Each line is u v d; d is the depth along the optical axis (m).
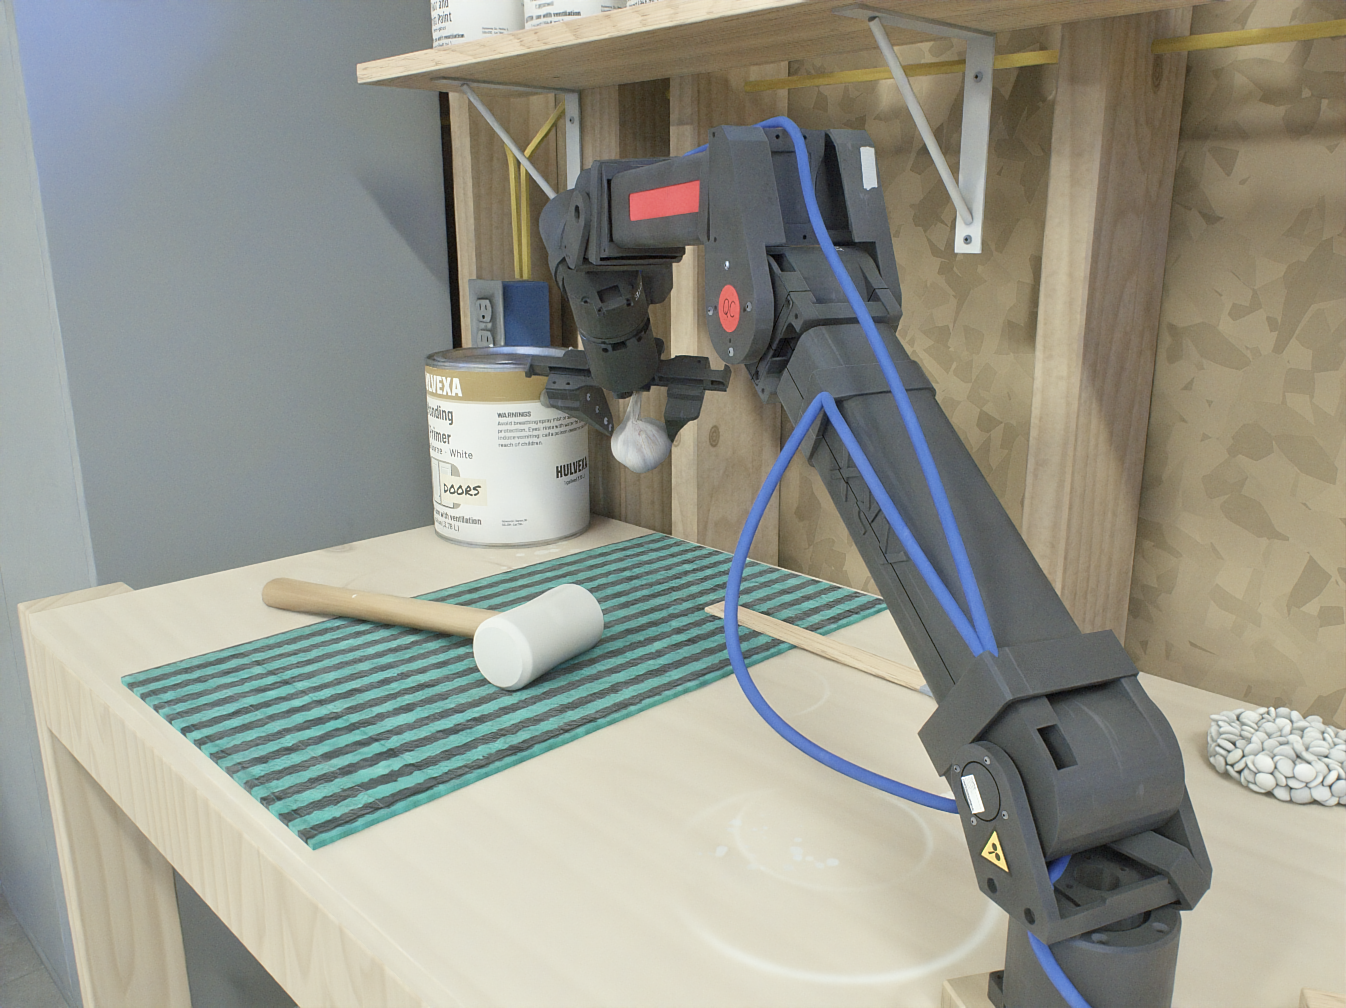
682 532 1.160
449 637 0.865
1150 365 0.899
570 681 0.782
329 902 0.554
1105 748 0.393
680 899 0.538
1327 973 0.483
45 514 1.260
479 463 1.091
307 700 0.751
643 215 0.677
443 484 1.122
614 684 0.776
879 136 1.059
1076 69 0.772
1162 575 0.934
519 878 0.555
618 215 0.712
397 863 0.569
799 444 0.477
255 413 1.244
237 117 1.172
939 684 0.445
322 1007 0.588
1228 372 0.866
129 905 1.042
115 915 1.034
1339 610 0.838
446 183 1.606
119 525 1.162
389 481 1.381
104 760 0.834
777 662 0.825
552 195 1.159
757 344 0.530
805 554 1.225
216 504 1.231
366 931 0.526
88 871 1.009
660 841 0.588
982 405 1.030
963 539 0.449
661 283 0.895
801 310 0.510
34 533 1.315
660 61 0.945
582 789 0.642
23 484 1.311
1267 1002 0.465
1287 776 0.614
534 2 0.953
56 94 1.051
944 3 0.696
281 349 1.252
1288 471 0.847
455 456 1.100
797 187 0.563
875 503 0.472
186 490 1.205
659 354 0.893
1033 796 0.391
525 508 1.104
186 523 1.212
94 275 1.102
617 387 0.874
